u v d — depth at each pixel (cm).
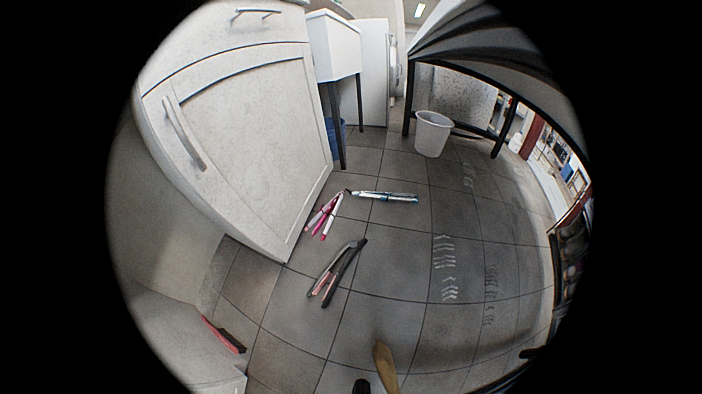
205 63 8.3
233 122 20.9
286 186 43.6
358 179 83.5
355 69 65.5
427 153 89.9
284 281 52.5
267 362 29.2
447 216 63.0
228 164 22.7
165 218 30.5
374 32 55.2
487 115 82.8
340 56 44.5
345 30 39.0
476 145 101.5
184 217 41.9
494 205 61.9
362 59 76.0
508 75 13.2
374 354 28.6
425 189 74.6
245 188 28.4
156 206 25.2
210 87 12.6
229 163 22.9
